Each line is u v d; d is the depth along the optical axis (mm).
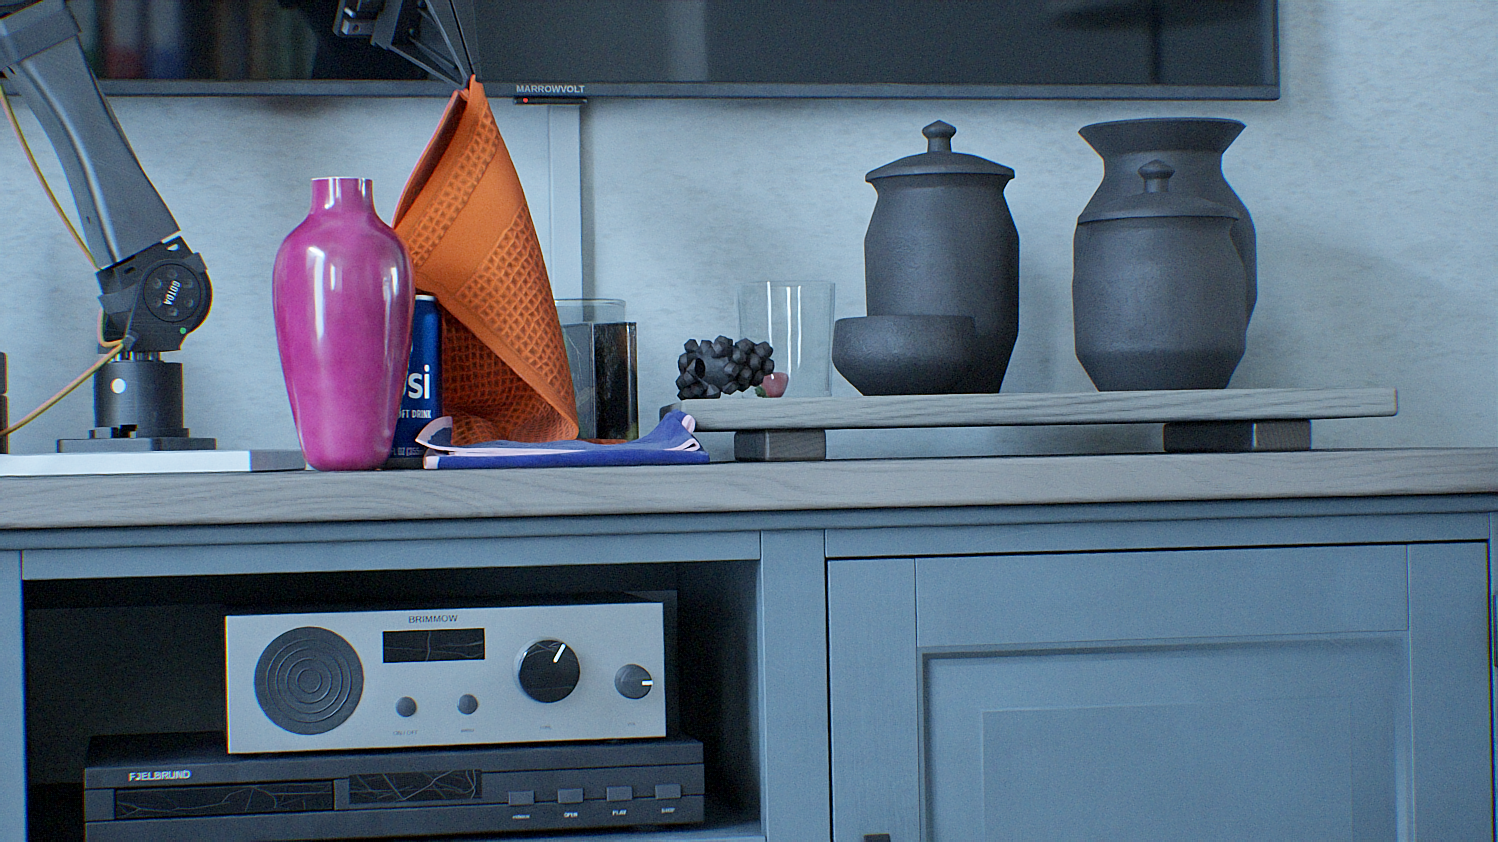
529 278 2118
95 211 2138
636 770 2042
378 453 2008
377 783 2005
